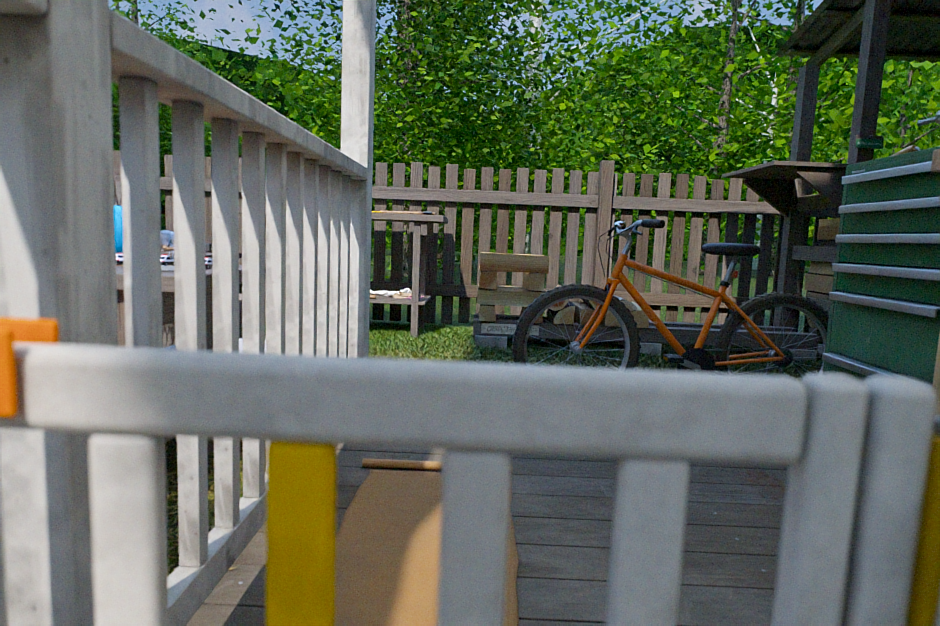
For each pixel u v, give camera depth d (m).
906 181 1.738
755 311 2.502
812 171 3.483
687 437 0.337
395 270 4.545
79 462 0.601
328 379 0.335
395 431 0.338
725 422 0.335
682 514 0.346
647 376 0.338
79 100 0.578
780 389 0.334
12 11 0.525
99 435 0.346
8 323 0.362
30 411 0.340
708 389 0.334
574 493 1.692
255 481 1.200
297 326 1.422
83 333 0.598
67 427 0.342
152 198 0.768
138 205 0.757
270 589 0.355
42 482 0.589
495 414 0.336
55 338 0.364
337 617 1.100
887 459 0.335
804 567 0.345
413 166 4.452
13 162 0.553
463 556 0.350
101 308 0.625
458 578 0.351
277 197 1.260
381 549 1.343
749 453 0.338
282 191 1.263
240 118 0.990
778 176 3.987
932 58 4.116
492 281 3.683
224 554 1.033
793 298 2.490
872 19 3.358
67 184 0.566
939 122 1.309
